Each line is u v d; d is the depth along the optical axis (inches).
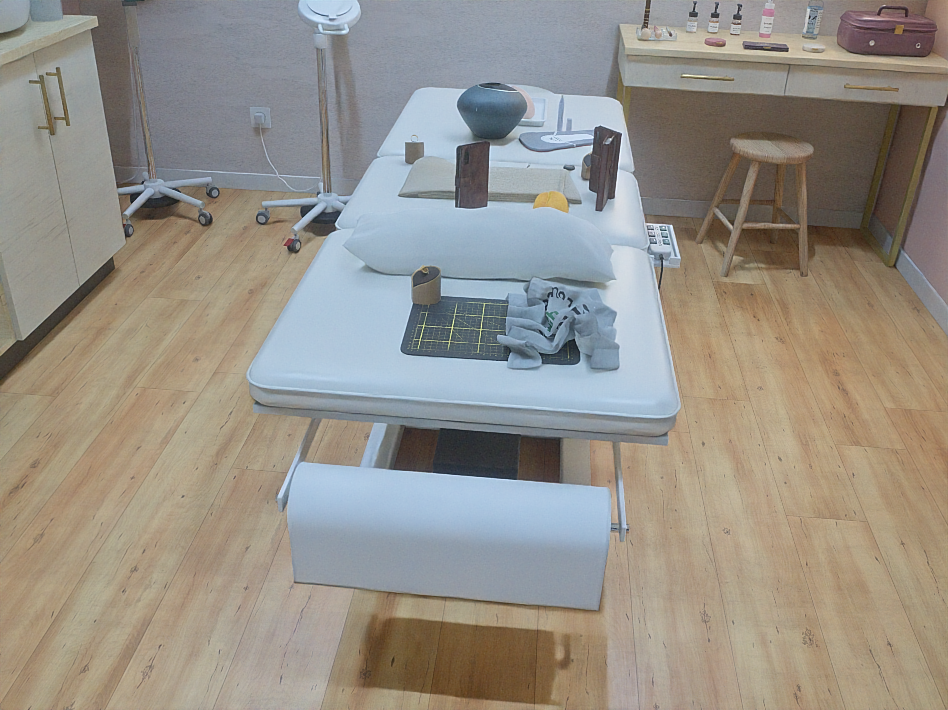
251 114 146.23
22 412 93.97
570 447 85.99
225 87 144.80
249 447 90.00
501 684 65.87
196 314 113.86
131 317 112.67
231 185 152.78
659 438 56.14
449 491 55.03
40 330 106.65
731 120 139.81
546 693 65.29
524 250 66.07
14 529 78.43
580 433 56.50
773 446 92.81
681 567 77.03
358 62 140.82
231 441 90.77
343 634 69.53
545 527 53.96
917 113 129.86
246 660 67.01
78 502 81.88
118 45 142.92
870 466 90.26
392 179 87.51
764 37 128.47
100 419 93.34
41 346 105.85
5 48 91.39
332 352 58.55
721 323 116.01
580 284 68.39
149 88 146.04
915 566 77.80
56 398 96.45
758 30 132.75
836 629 71.31
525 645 69.14
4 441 89.49
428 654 68.10
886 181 140.25
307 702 63.96
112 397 96.97
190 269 125.21
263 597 72.59
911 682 66.84
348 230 76.45
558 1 133.46
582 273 66.56
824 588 75.25
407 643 68.96
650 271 71.76
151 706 63.15
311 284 67.27
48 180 101.64
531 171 88.24
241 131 148.29
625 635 70.28
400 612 71.69
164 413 94.67
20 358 102.80
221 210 144.53
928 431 95.97
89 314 113.04
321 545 55.89
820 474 88.90
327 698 64.32
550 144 97.57
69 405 95.38
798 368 106.71
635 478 87.55
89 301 116.08
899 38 119.29
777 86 120.28
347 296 65.52
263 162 150.66
